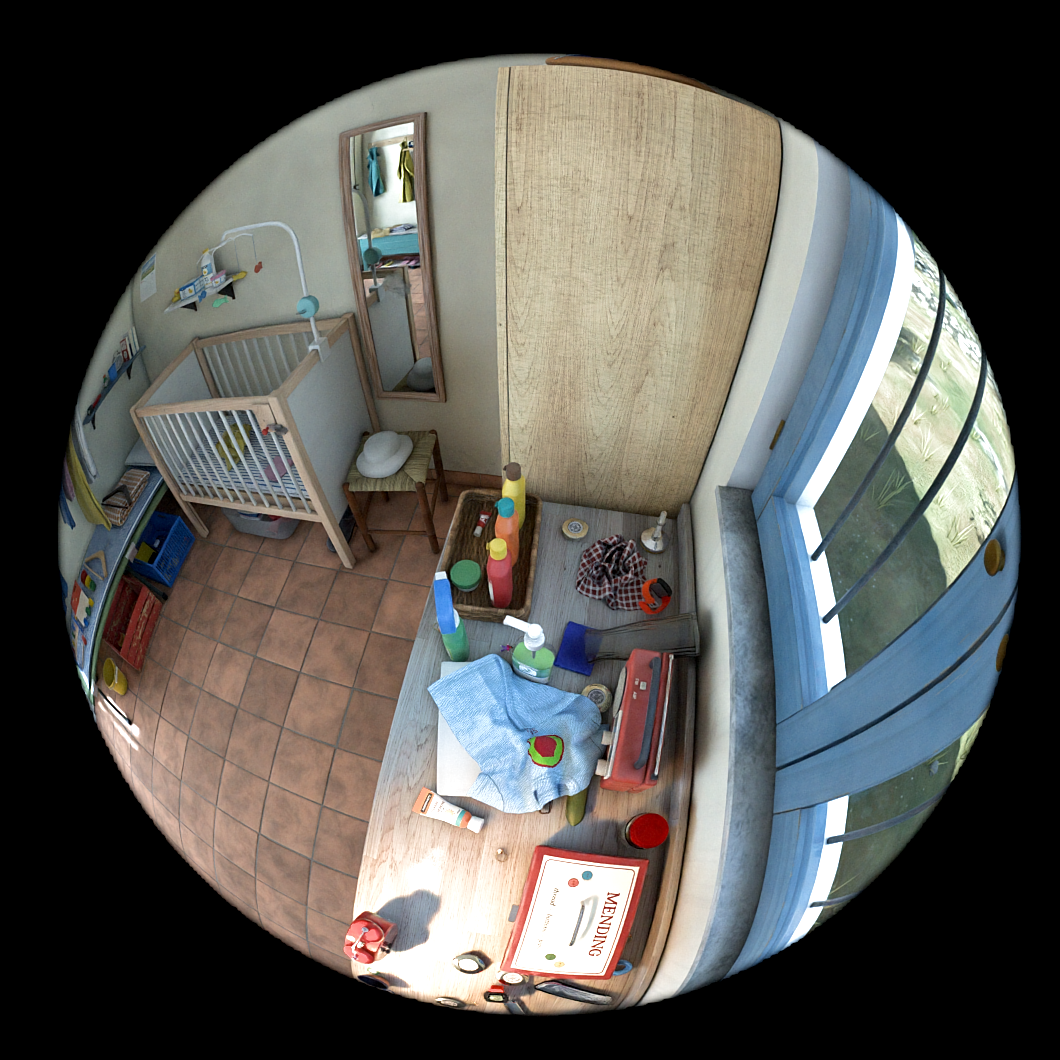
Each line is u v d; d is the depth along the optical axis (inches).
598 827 26.10
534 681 31.94
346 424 66.19
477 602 36.24
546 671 30.14
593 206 21.92
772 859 14.95
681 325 27.65
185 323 58.97
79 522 50.93
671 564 39.33
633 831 22.90
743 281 23.87
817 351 19.61
